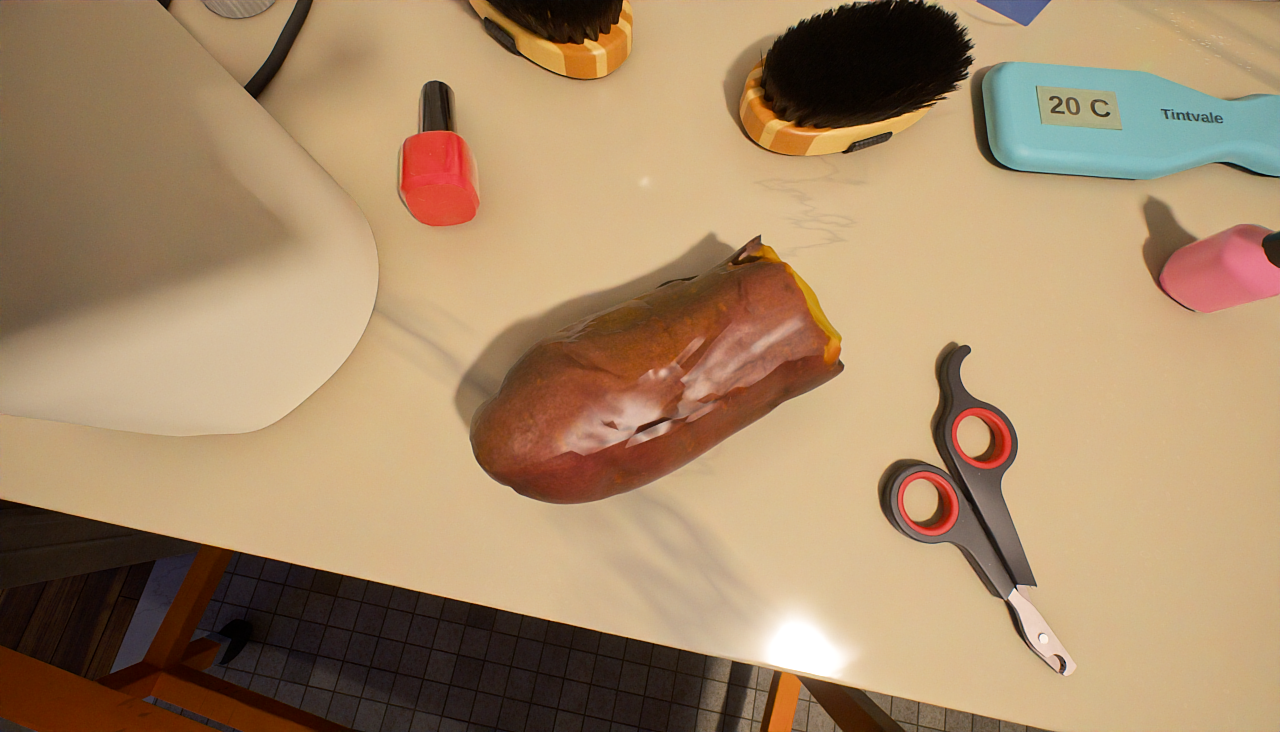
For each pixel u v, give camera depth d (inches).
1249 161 9.84
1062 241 9.69
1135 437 8.81
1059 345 9.18
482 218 9.44
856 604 8.03
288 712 30.03
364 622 38.04
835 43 9.06
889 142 10.11
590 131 9.96
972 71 10.58
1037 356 9.12
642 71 10.34
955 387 8.66
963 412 8.56
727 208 9.64
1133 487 8.60
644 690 37.51
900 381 8.93
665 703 37.35
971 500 8.28
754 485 8.42
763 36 10.64
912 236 9.62
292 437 8.38
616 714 37.08
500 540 8.10
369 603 38.39
